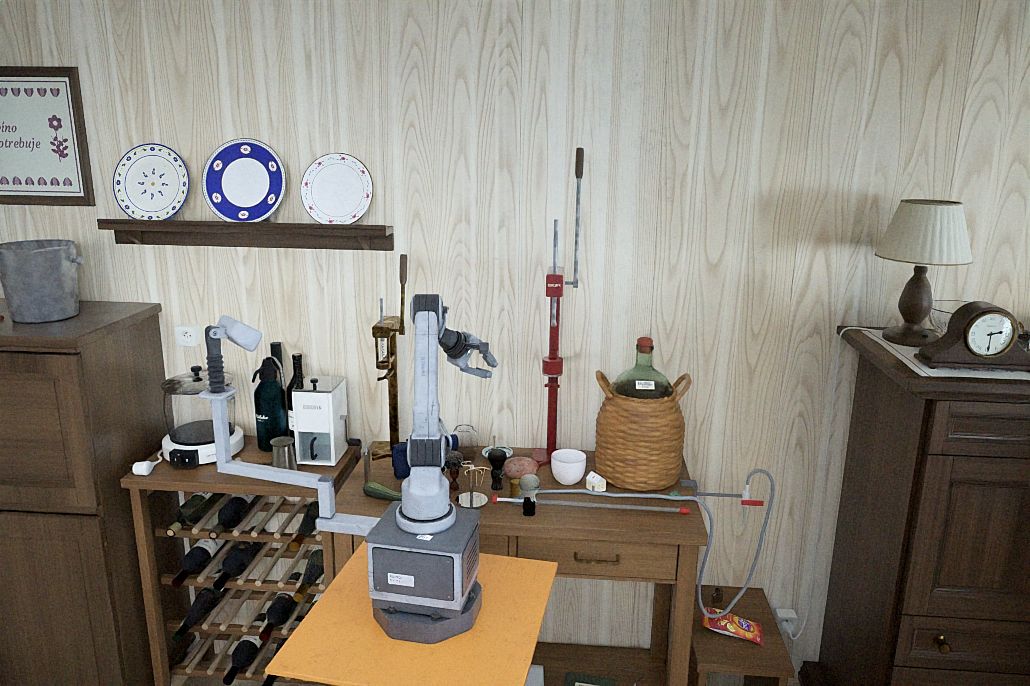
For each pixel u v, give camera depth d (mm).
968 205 2155
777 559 2484
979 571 1915
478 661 1501
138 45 2230
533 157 2219
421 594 1545
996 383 1753
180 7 2193
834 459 2380
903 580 1947
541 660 2521
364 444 2500
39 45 2253
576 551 2014
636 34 2111
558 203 2247
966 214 2161
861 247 2208
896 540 1969
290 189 2302
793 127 2140
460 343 1891
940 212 1936
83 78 2268
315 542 2340
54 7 2222
